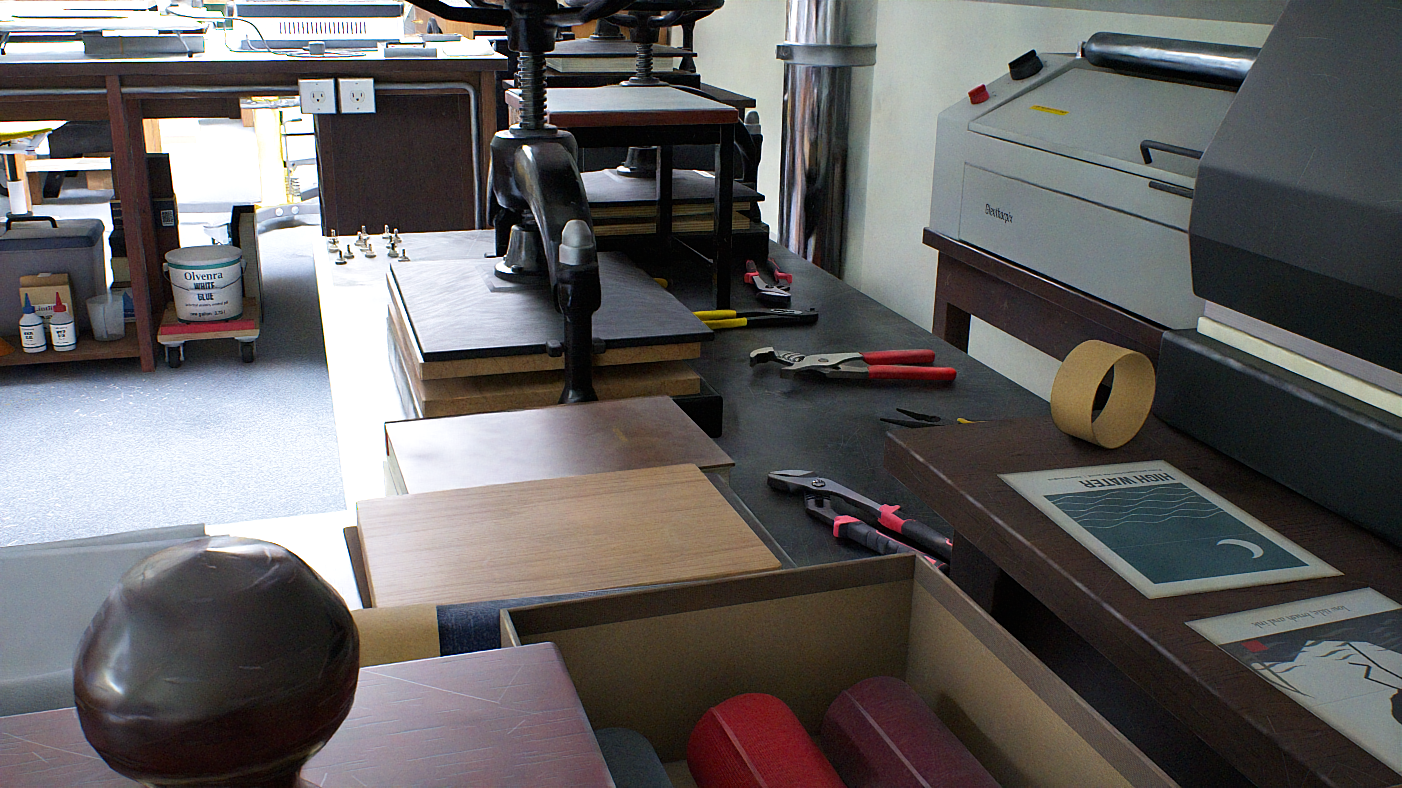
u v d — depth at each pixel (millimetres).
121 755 211
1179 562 727
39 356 3319
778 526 1190
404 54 3337
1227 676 611
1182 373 907
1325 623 661
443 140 3646
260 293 3853
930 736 477
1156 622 660
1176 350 912
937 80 3153
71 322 3357
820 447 1385
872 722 491
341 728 324
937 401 1537
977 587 893
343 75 3357
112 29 3132
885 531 1184
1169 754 734
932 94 3184
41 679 524
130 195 3263
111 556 682
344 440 1376
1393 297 724
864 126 2660
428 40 3906
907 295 3409
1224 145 857
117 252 3637
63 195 5829
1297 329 812
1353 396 784
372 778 305
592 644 503
